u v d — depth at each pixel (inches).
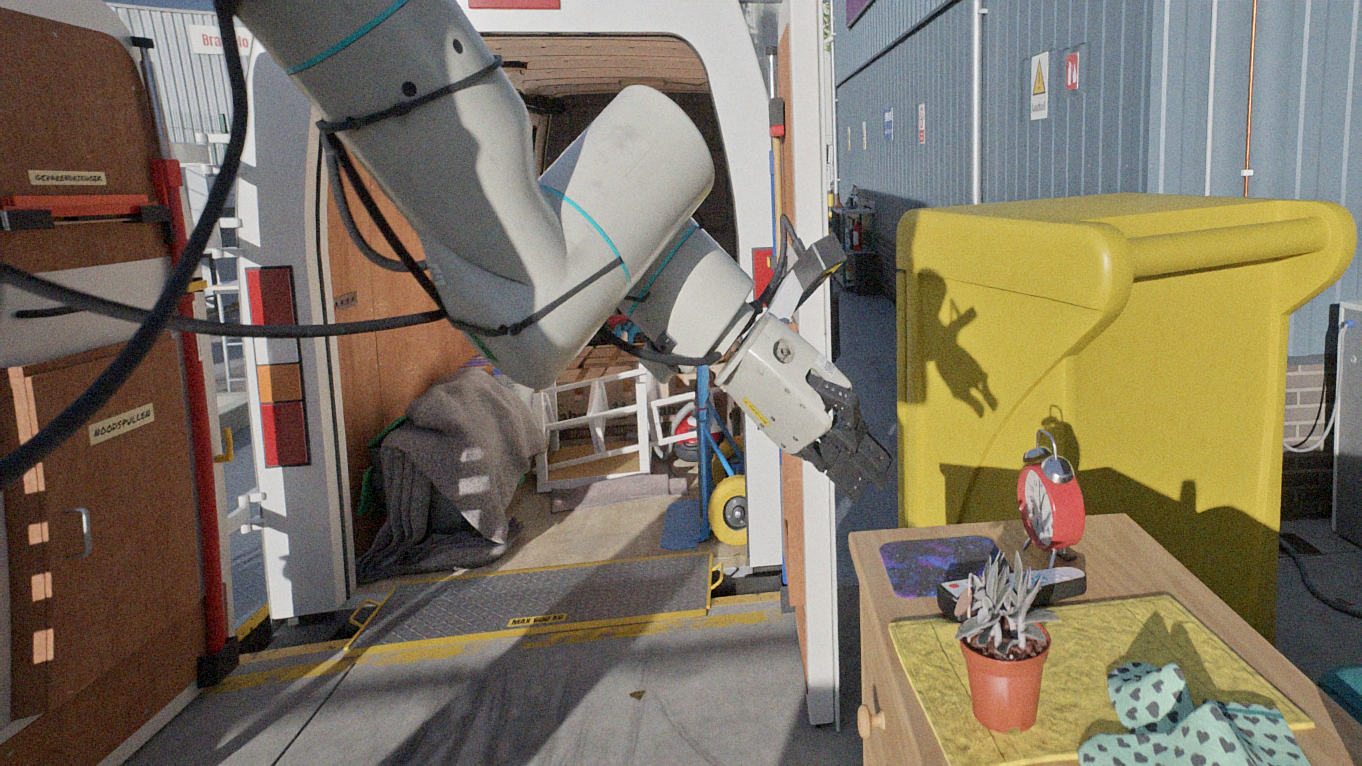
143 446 101.84
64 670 94.38
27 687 93.35
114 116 103.48
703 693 108.29
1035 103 194.05
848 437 31.11
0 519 90.84
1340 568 136.56
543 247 23.78
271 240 126.63
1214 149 144.22
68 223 95.68
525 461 158.14
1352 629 120.11
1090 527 50.49
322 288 131.03
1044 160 189.69
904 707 34.76
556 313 24.18
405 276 173.24
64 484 93.07
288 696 113.61
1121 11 150.73
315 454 130.67
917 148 318.41
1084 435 73.24
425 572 143.29
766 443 138.33
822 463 33.02
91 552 96.02
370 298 157.14
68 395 93.37
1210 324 80.29
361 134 21.43
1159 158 143.28
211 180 432.37
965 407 80.29
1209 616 40.97
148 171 107.36
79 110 99.49
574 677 112.93
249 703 113.21
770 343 30.44
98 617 97.22
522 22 126.94
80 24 101.22
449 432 144.88
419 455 141.97
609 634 122.52
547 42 182.12
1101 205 83.35
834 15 550.36
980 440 78.83
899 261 86.44
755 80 131.58
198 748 106.44
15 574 92.00
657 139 26.54
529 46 186.66
